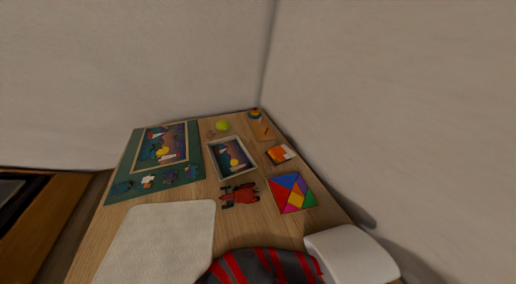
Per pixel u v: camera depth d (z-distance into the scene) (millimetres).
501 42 93
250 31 341
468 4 99
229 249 242
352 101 208
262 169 369
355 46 179
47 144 554
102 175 1003
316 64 250
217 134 476
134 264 225
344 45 191
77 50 287
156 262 227
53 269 632
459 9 103
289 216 283
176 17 277
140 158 383
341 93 221
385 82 161
